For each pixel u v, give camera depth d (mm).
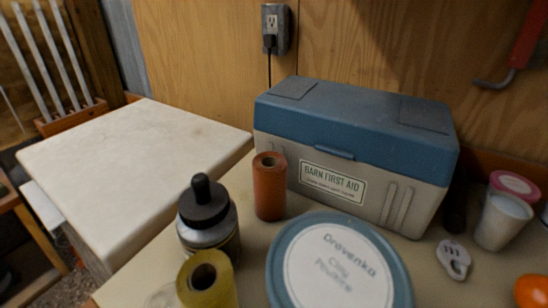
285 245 236
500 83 412
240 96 826
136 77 1515
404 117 369
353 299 191
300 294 196
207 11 753
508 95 429
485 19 405
